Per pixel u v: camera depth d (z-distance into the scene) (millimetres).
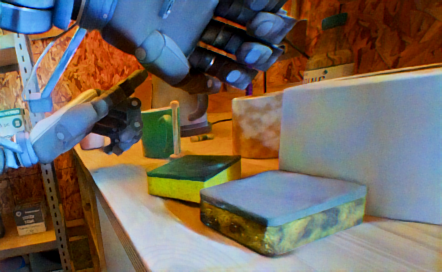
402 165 160
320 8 638
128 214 249
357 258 142
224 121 777
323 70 427
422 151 153
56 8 202
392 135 160
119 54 1288
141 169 403
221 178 251
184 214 229
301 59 708
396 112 156
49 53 1262
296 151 219
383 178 168
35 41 1242
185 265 162
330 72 421
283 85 757
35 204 1048
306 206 152
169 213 236
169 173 260
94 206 753
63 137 353
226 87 1031
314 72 438
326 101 186
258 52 208
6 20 194
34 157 369
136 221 232
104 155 572
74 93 1324
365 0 548
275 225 148
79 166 1262
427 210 158
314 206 152
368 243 153
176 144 353
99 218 723
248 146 353
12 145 328
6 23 195
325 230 161
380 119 162
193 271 155
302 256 151
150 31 225
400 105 154
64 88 1314
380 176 169
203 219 204
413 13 482
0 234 1049
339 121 181
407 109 152
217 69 271
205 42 273
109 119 415
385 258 139
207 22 257
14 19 193
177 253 175
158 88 637
